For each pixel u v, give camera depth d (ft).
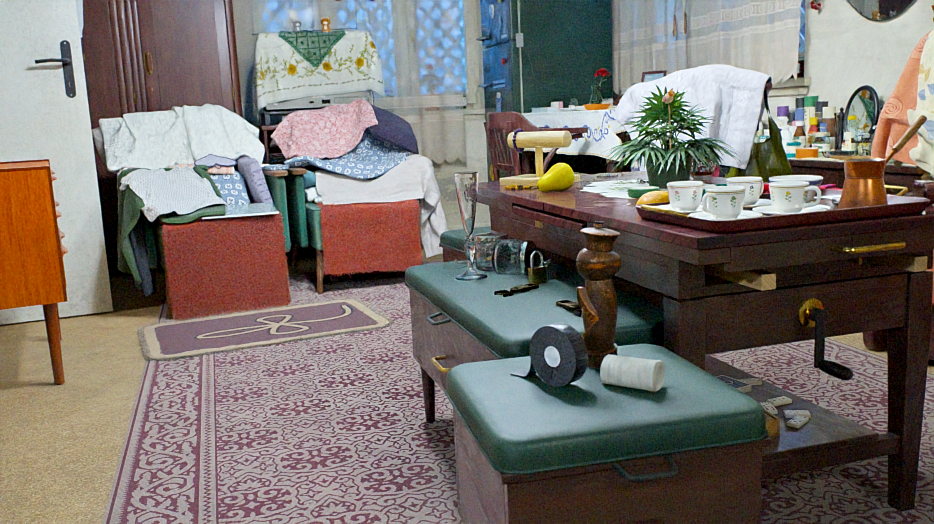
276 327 10.740
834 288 4.858
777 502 5.490
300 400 7.948
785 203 4.427
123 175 11.805
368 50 15.723
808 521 5.224
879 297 4.961
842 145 10.925
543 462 3.241
